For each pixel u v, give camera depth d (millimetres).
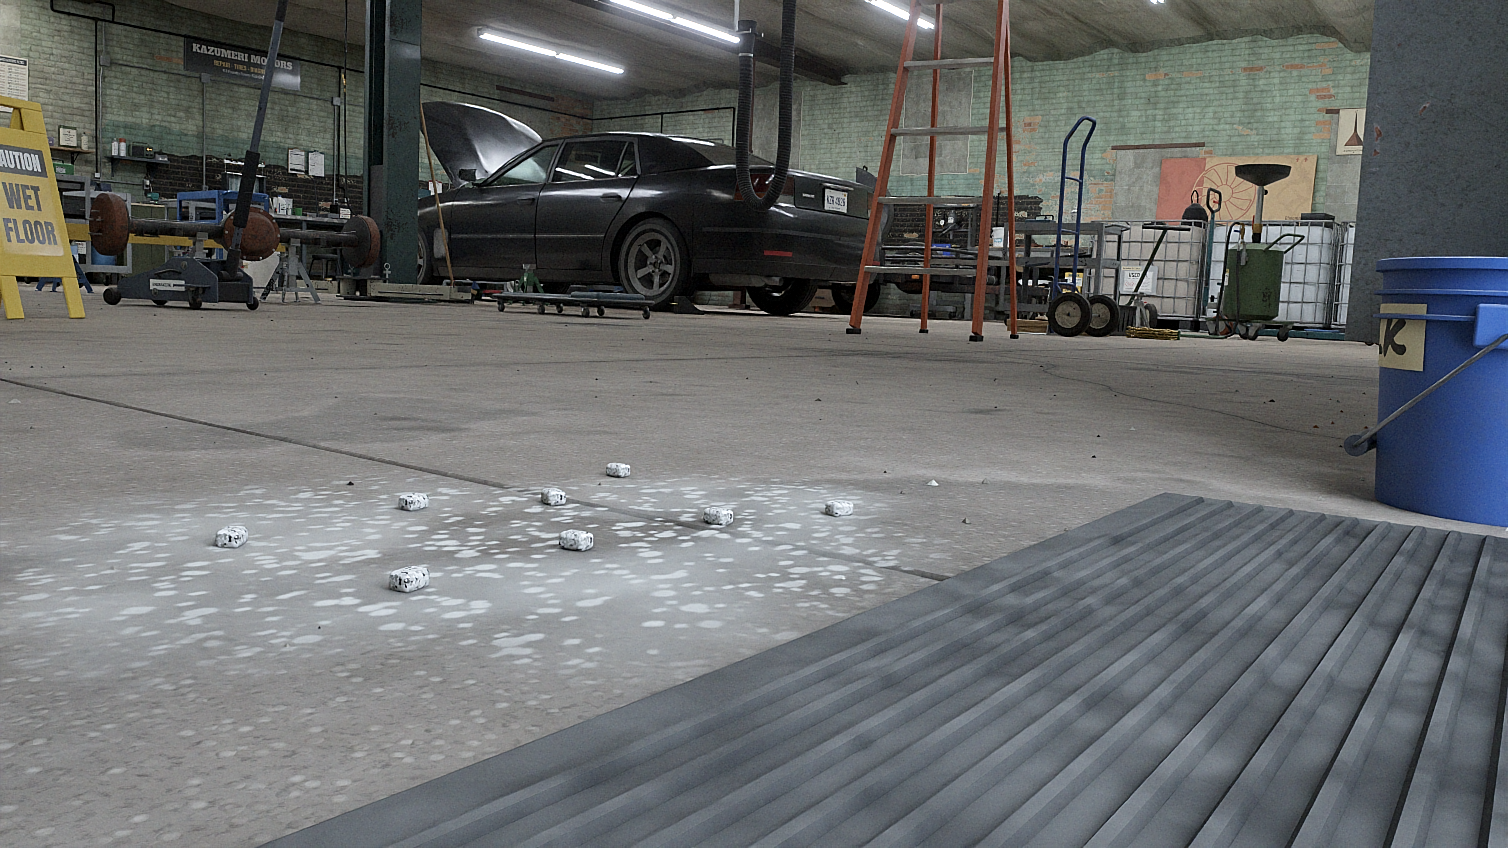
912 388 1783
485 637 420
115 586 461
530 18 12672
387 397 1281
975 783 292
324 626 423
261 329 2830
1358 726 341
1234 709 357
